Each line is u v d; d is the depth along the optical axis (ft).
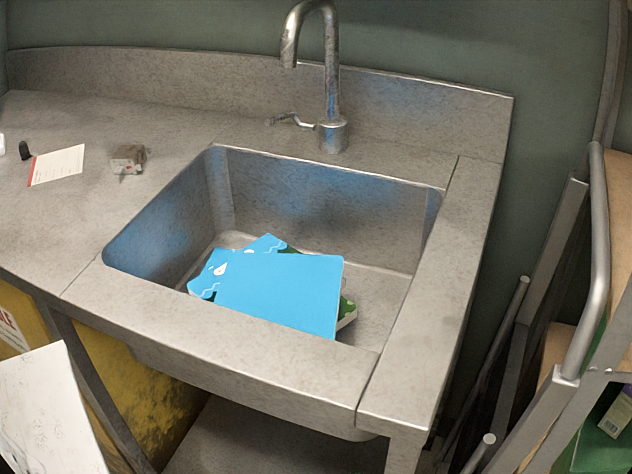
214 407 4.306
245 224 3.338
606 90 2.371
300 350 1.911
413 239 2.910
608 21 2.162
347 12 2.732
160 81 3.391
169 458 4.309
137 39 3.342
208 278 2.840
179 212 2.911
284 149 2.979
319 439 4.062
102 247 2.369
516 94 2.634
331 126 2.830
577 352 1.550
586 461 2.440
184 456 3.913
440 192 2.641
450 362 1.845
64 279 2.202
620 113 2.423
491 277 3.383
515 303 2.968
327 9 2.428
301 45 2.952
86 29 3.447
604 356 1.498
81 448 1.471
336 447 3.998
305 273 2.717
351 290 3.002
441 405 4.053
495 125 2.714
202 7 3.027
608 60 2.271
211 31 3.107
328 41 2.586
